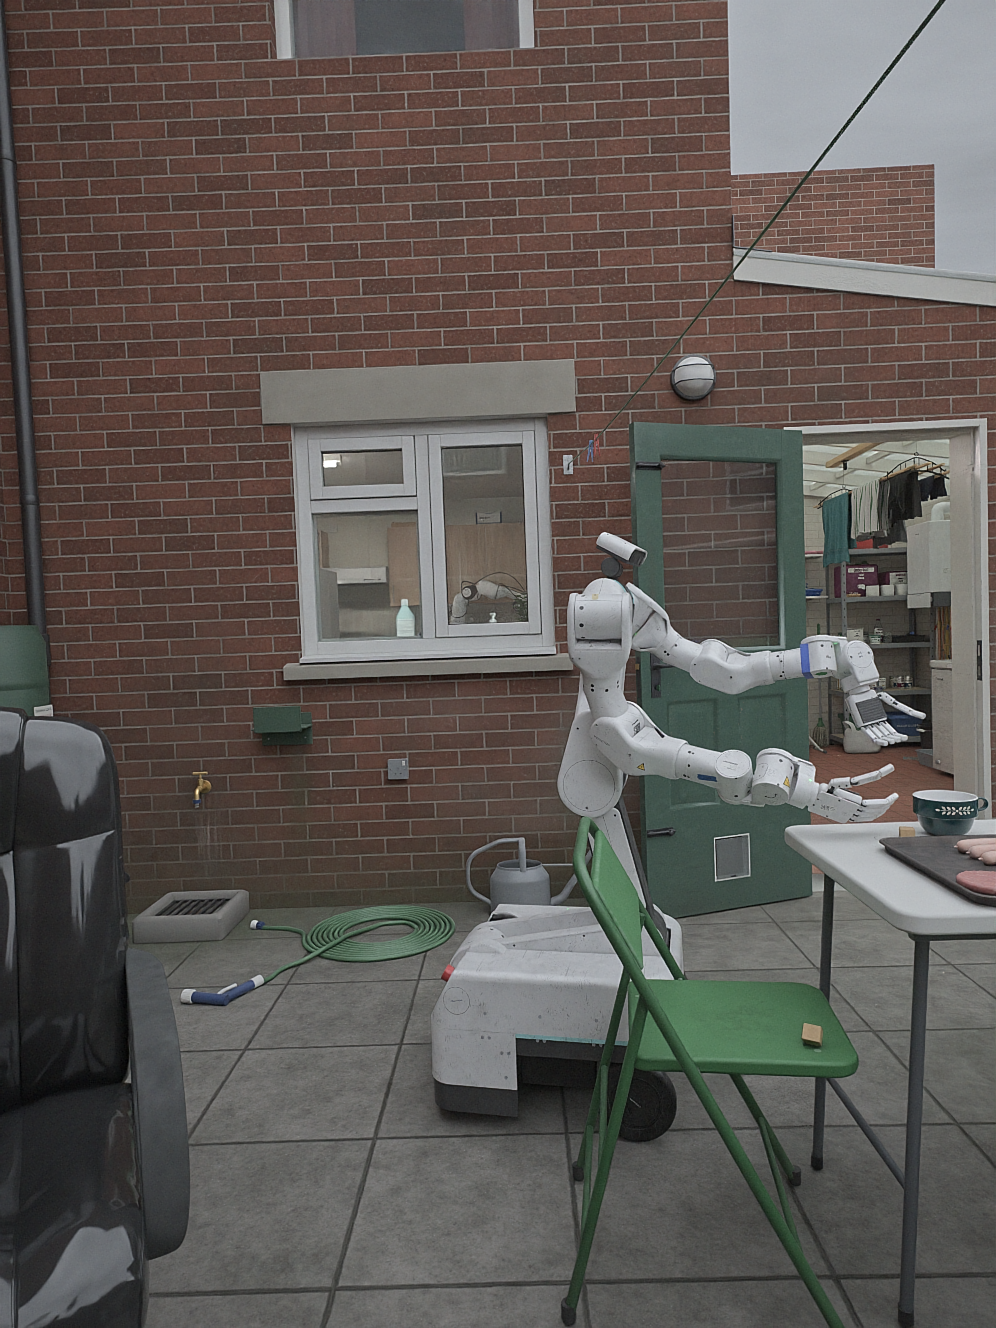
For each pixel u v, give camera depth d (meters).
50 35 3.571
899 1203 1.711
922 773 6.369
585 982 1.929
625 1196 1.757
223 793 3.697
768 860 3.523
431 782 3.684
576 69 3.549
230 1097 2.194
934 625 7.614
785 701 3.534
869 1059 2.267
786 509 3.505
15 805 1.260
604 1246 1.619
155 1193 0.989
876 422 3.594
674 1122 2.010
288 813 3.697
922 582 7.187
